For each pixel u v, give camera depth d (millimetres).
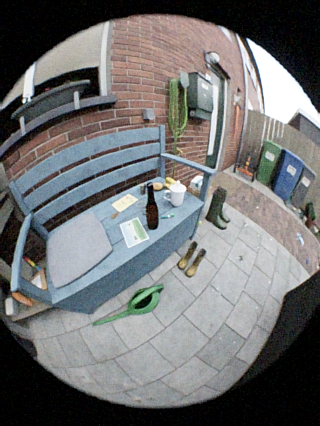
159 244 576
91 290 387
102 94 440
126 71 345
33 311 208
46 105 197
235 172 2159
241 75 811
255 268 669
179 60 400
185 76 457
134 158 693
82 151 456
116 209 651
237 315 440
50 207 452
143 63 342
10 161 179
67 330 339
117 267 395
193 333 426
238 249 847
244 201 1381
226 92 1072
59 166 404
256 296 489
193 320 496
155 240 487
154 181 889
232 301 533
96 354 267
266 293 465
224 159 2006
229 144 1860
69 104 286
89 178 638
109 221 579
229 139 1741
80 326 407
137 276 620
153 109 603
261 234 921
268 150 1398
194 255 866
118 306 582
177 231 648
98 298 463
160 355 325
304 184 799
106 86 411
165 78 502
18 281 108
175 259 854
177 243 767
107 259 417
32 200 348
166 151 956
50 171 377
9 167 186
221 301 556
